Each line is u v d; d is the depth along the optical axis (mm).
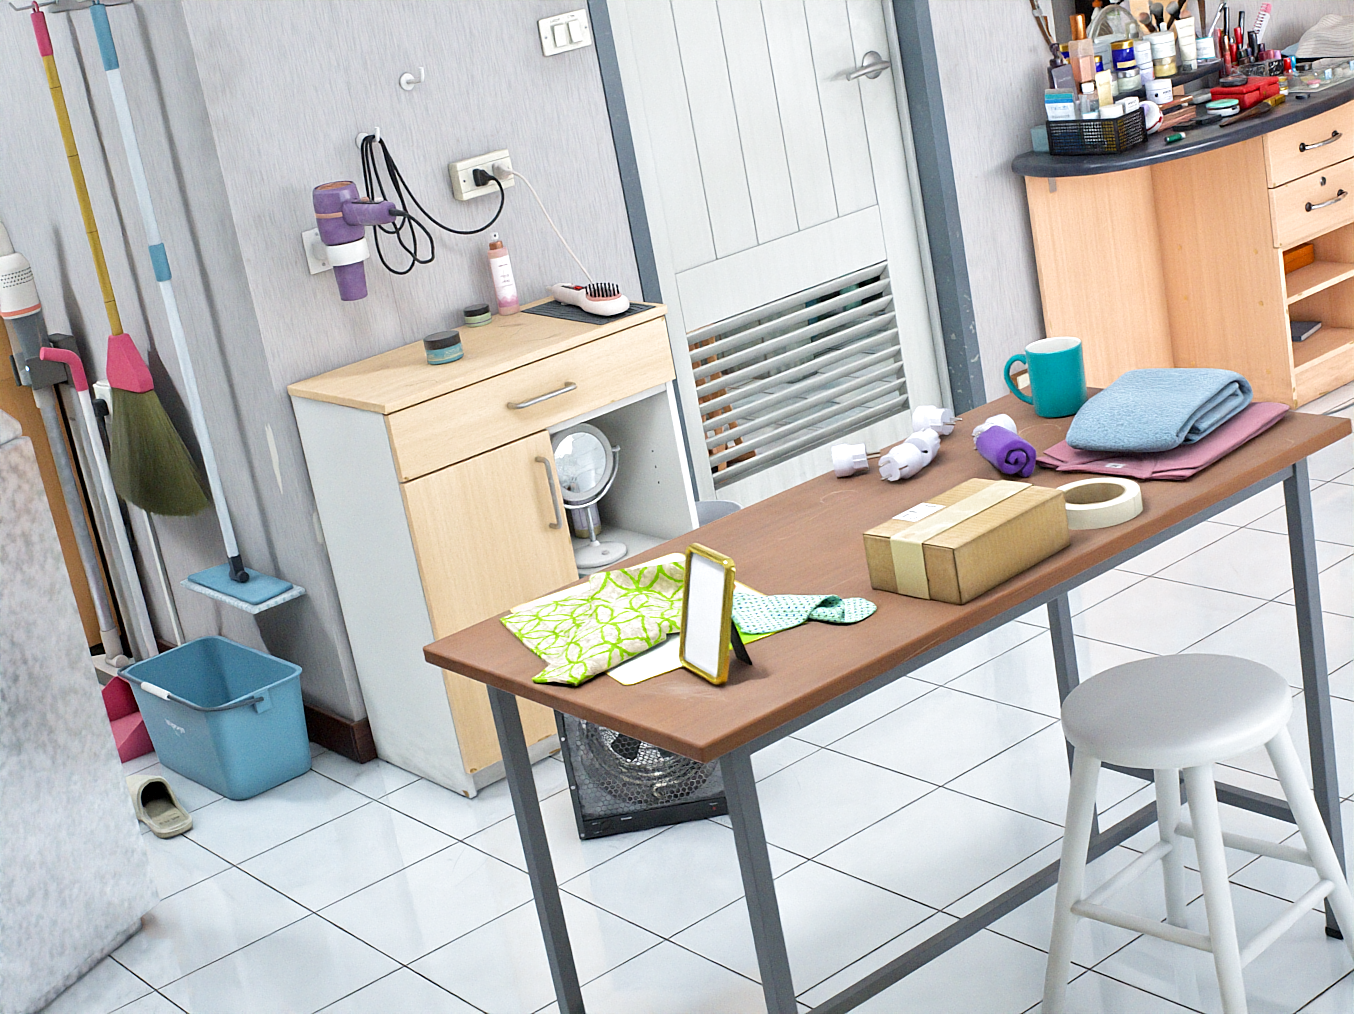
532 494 3974
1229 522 4626
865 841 3561
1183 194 5304
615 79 4412
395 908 3644
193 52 3863
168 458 4384
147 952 3656
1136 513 2616
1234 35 5425
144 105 4098
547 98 4326
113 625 4892
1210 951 2715
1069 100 4934
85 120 4342
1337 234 5402
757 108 4770
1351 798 3388
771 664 2389
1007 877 3359
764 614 2517
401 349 4152
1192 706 2765
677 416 4176
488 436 3900
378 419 3799
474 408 3875
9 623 3447
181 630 4829
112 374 4473
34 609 3496
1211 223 5265
